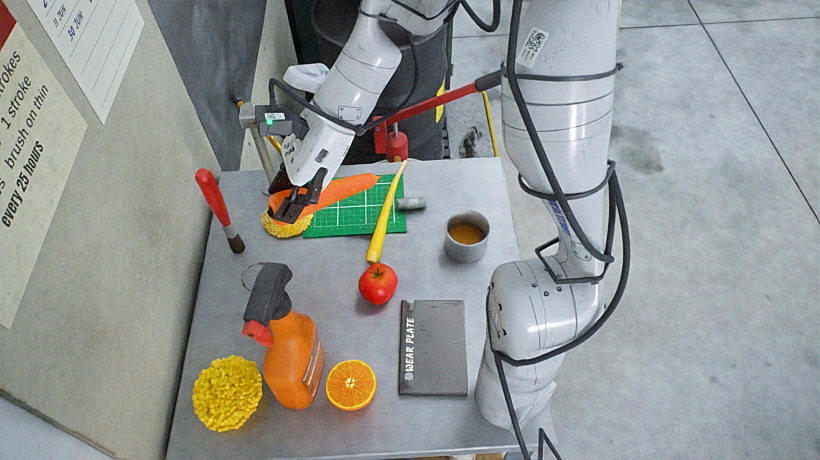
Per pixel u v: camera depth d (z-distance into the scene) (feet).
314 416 2.639
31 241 1.766
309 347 2.450
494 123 7.509
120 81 2.393
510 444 2.544
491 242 3.185
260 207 3.375
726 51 8.248
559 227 1.762
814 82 7.810
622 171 6.962
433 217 3.298
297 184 2.462
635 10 8.892
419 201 3.288
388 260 3.132
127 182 2.409
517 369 1.962
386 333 2.875
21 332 1.702
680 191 6.756
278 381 2.372
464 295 2.992
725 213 6.550
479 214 3.088
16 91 1.736
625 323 5.772
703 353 5.565
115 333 2.243
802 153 7.058
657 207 6.625
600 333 5.715
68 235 1.965
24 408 1.739
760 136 7.245
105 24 2.296
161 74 2.823
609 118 1.519
